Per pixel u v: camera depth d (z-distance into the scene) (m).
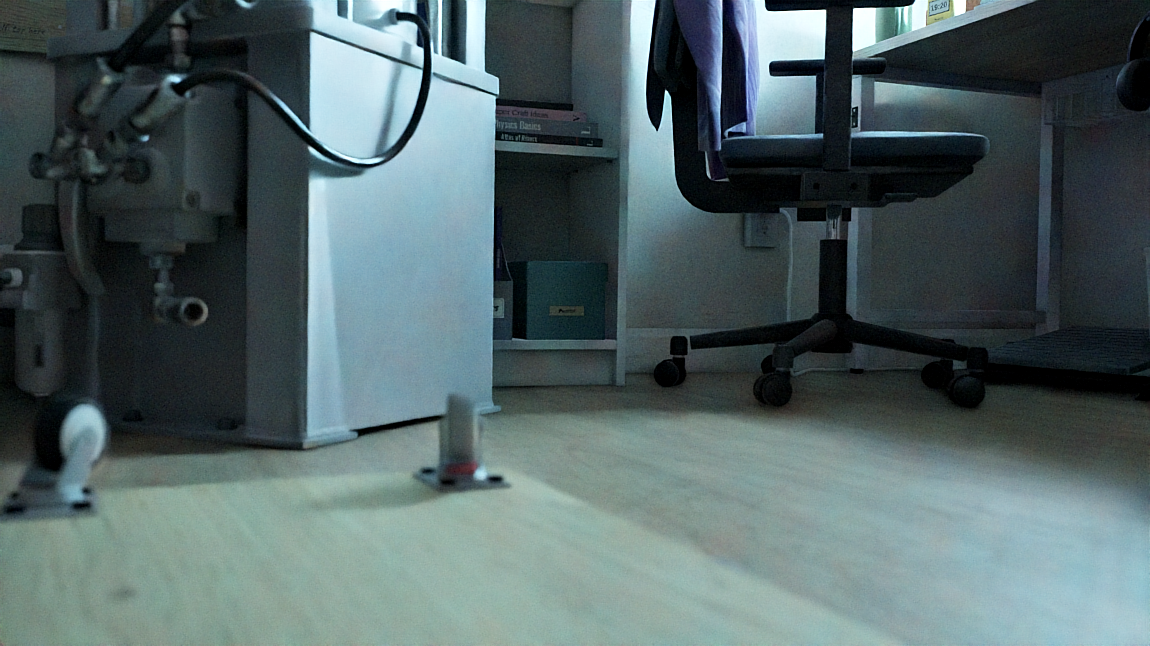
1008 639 0.554
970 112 2.660
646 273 2.356
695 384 2.075
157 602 0.463
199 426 1.269
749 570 0.684
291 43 1.171
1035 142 2.737
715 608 0.467
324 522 0.626
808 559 0.715
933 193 2.027
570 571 0.525
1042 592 0.643
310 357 1.174
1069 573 0.689
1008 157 2.707
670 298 2.379
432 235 1.391
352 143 1.234
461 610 0.459
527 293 1.968
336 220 1.210
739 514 0.857
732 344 1.982
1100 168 2.582
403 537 0.592
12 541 0.569
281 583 0.496
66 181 1.238
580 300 2.006
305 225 1.168
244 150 1.234
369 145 1.263
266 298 1.193
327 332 1.200
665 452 1.184
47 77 1.921
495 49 2.197
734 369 2.427
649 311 2.361
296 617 0.445
